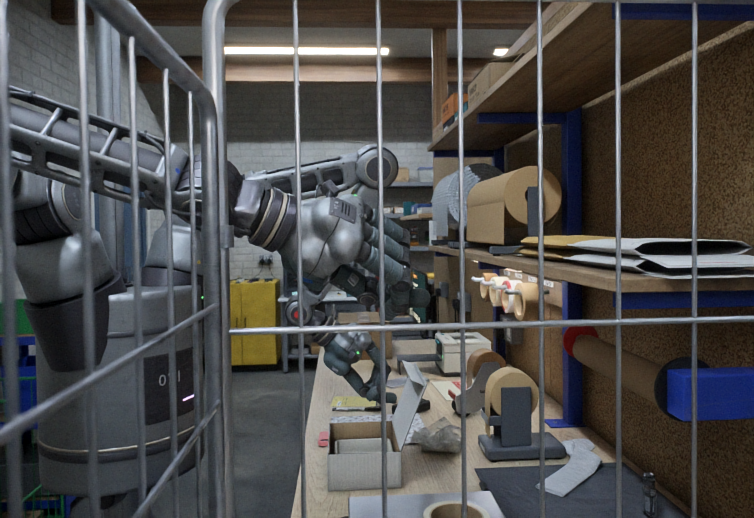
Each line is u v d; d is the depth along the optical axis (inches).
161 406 47.25
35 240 43.57
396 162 58.17
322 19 145.91
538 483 45.86
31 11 132.62
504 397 50.53
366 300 34.75
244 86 239.98
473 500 39.31
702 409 29.13
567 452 51.14
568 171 58.31
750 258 29.26
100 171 26.76
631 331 50.03
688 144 41.44
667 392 30.51
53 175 27.05
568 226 58.46
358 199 31.49
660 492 43.99
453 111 78.14
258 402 186.17
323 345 61.50
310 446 54.50
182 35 180.08
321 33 180.01
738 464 36.71
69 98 150.59
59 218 42.58
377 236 31.39
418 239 239.88
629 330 50.37
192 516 112.28
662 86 44.65
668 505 41.93
